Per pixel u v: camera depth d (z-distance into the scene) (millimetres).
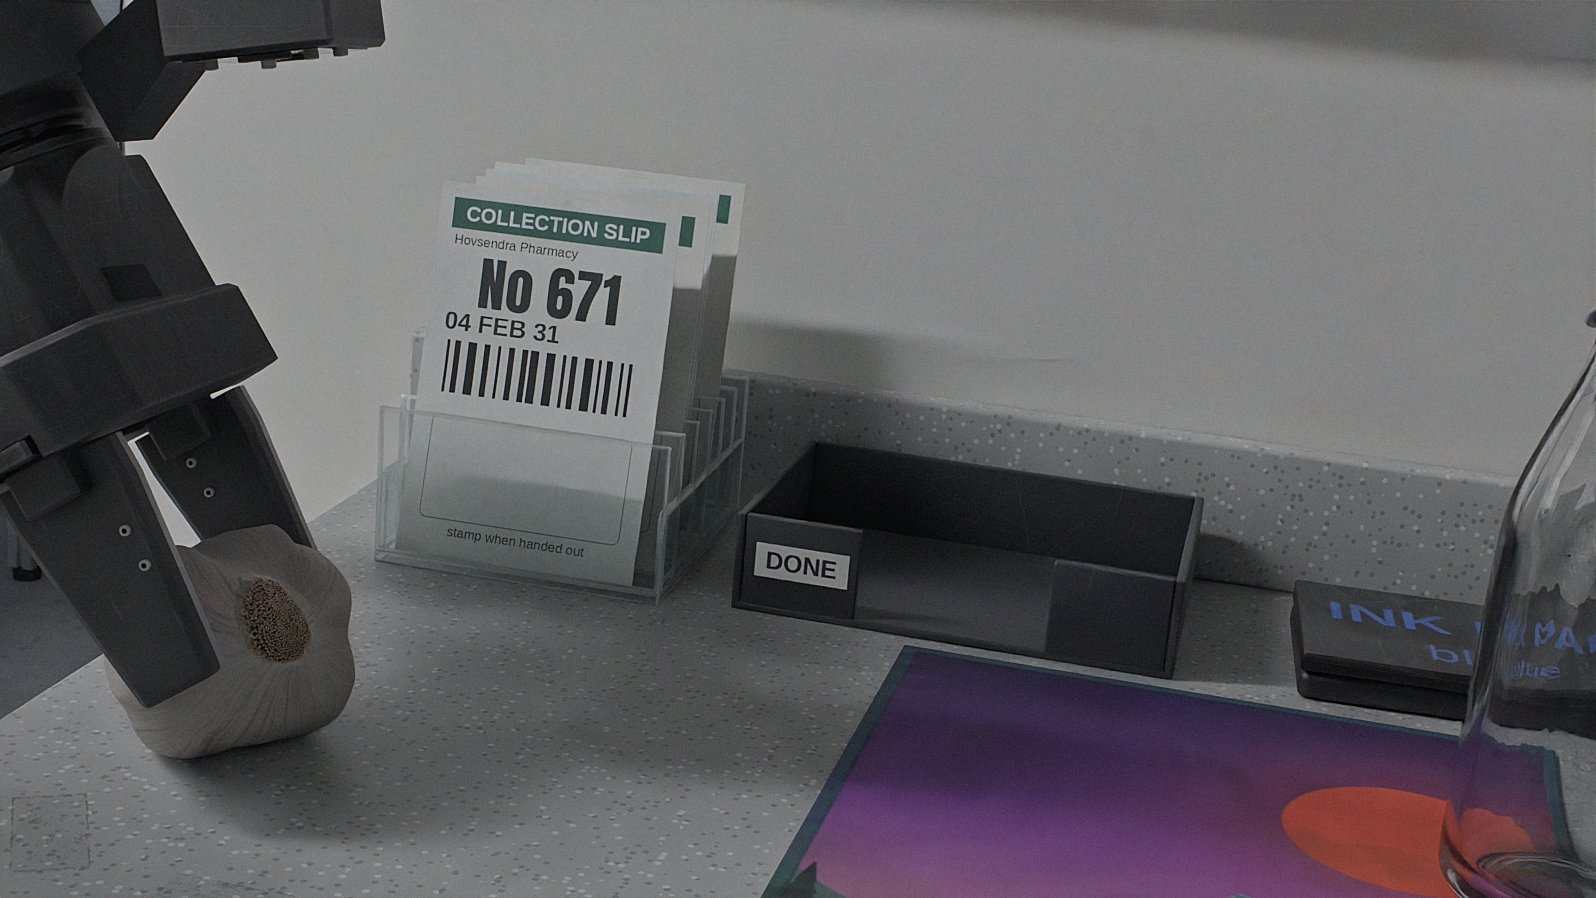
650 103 774
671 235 686
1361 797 586
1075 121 744
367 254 812
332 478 838
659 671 633
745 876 512
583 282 692
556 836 524
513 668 625
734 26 761
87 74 516
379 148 800
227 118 810
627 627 665
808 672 642
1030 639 678
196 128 814
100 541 501
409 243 807
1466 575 740
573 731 585
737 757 578
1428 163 723
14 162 509
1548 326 728
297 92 802
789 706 616
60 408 485
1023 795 567
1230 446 747
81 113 534
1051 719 620
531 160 763
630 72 773
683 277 703
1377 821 571
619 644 651
